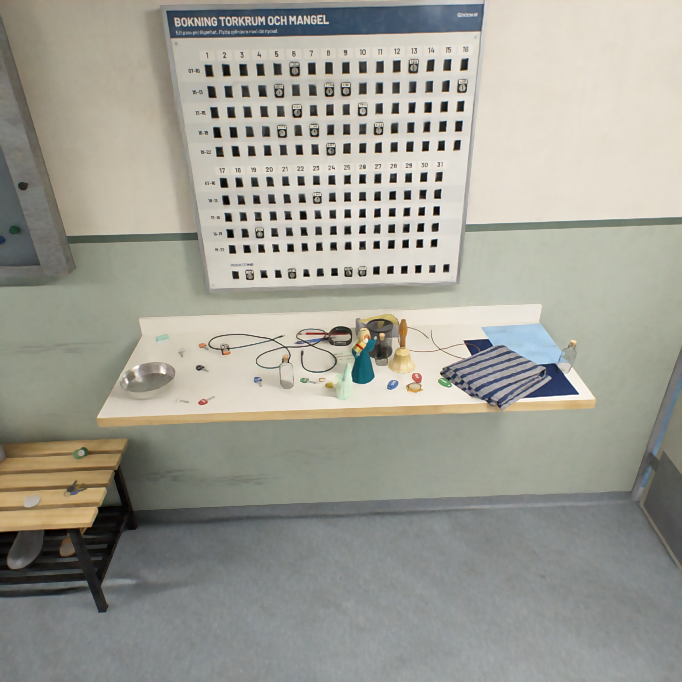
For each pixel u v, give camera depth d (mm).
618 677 1739
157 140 1544
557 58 1477
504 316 1853
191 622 1916
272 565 2105
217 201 1591
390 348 1681
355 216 1628
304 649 1827
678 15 1438
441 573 2061
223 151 1561
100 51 1430
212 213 1608
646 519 2265
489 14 1419
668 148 1608
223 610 1951
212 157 1528
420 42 1405
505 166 1615
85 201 1623
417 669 1766
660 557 2110
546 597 1972
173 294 1784
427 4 1361
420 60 1425
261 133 1501
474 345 1730
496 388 1490
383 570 2076
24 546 1963
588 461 2226
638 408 2096
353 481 2237
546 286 1819
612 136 1584
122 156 1562
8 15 1385
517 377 1526
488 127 1558
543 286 1818
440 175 1617
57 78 1458
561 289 1826
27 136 1477
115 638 1875
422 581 2034
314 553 2147
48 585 2055
